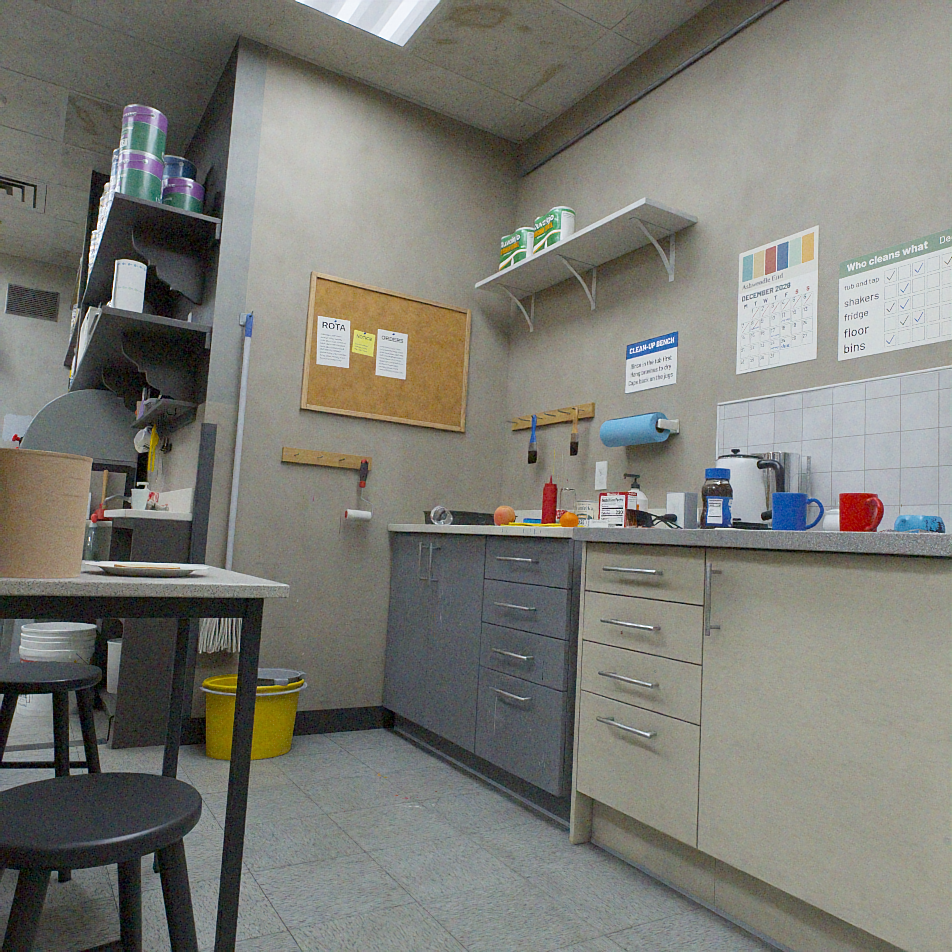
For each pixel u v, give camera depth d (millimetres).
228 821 1343
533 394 3556
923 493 1966
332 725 3206
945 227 1993
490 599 2649
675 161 2890
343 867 1910
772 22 2554
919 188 2064
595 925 1688
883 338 2109
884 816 1407
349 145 3383
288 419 3175
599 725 2094
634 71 3152
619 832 2079
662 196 2933
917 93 2095
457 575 2861
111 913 1620
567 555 2305
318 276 3253
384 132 3477
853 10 2293
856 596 1495
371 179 3431
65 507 1235
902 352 2060
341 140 3364
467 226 3689
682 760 1831
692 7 2847
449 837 2143
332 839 2081
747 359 2503
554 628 2324
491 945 1579
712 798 1744
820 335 2281
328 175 3323
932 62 2067
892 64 2167
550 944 1596
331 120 3343
